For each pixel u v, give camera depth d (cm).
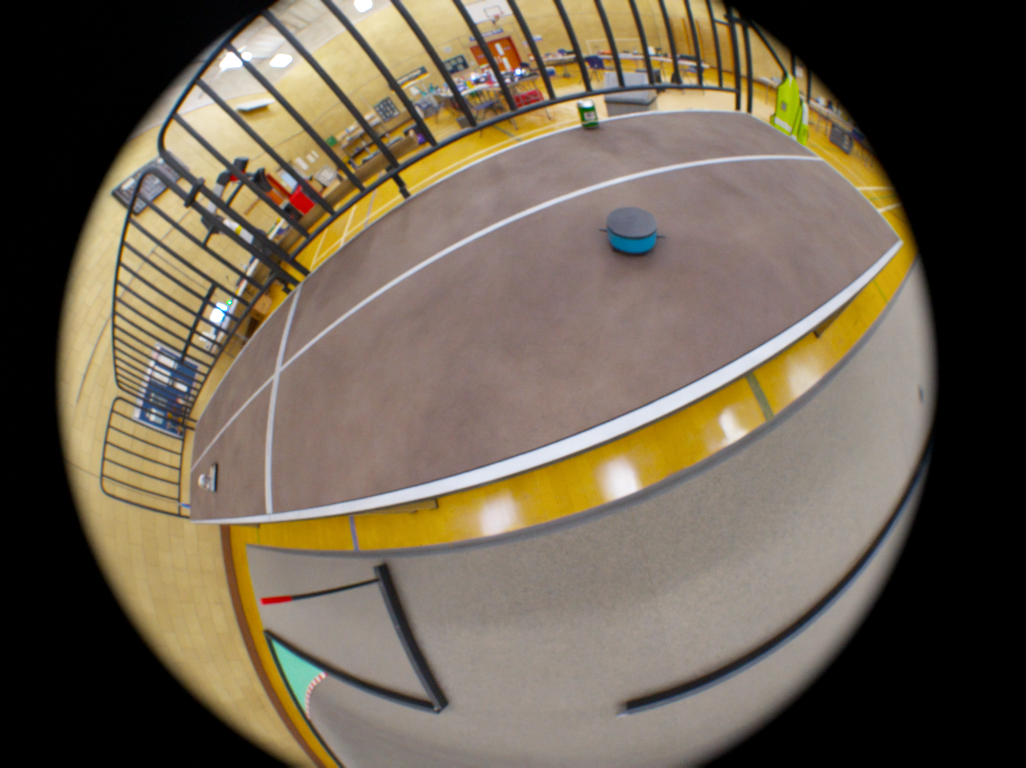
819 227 22.5
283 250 80.9
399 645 92.8
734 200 34.0
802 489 55.9
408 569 110.5
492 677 73.2
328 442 49.5
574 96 55.8
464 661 80.9
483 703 65.5
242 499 60.8
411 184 292.6
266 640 111.4
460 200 65.4
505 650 79.1
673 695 37.0
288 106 34.1
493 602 91.5
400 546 117.4
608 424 31.5
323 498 44.8
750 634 39.2
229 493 67.7
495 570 97.6
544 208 51.0
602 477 98.2
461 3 19.7
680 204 38.8
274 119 408.3
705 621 54.5
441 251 57.7
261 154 381.4
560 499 101.1
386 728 59.6
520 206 54.2
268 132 394.0
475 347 43.4
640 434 98.4
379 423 45.5
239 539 185.2
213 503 76.2
